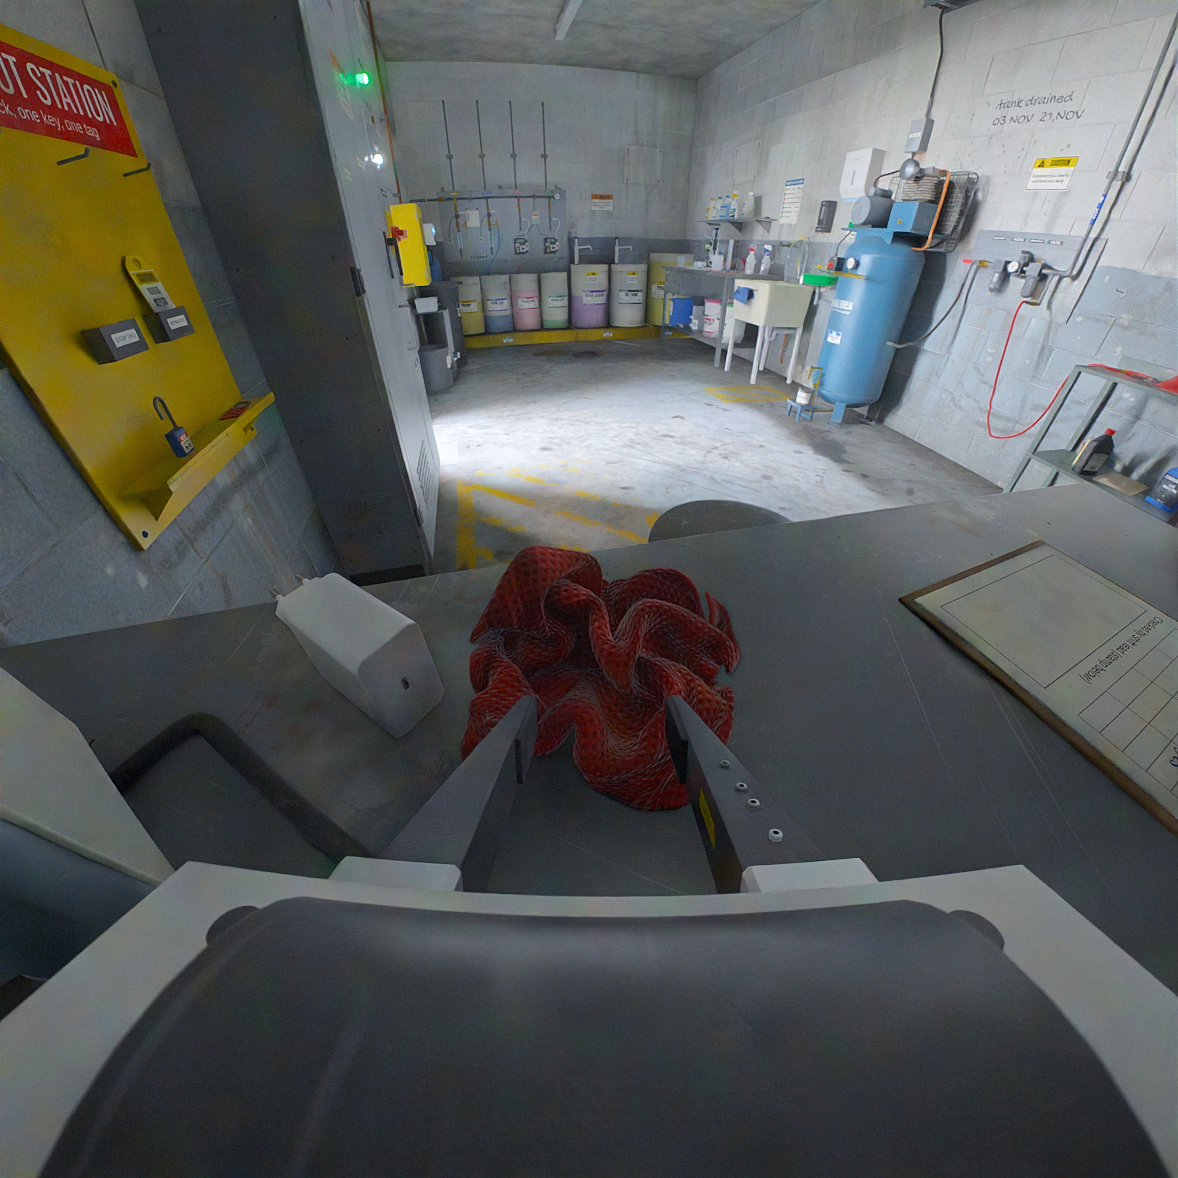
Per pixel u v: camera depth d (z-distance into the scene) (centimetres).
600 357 458.7
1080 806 17.7
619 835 18.1
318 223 87.8
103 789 12.1
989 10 165.8
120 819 11.3
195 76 65.2
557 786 19.8
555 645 23.6
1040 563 32.4
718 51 351.5
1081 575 31.1
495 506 207.2
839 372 281.4
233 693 23.4
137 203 59.2
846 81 259.0
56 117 42.8
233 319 91.6
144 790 18.5
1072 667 23.7
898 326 254.7
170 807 18.0
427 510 160.7
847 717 22.4
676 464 243.5
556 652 23.2
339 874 6.6
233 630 27.4
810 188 320.6
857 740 21.3
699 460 248.1
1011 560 32.7
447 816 8.7
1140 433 162.6
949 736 21.2
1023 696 22.4
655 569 25.6
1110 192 149.3
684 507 88.5
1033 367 202.0
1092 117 145.6
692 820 18.5
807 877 6.5
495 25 306.6
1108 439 156.4
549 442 268.3
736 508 87.6
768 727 22.1
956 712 22.3
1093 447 160.1
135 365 59.2
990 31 169.4
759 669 25.1
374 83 293.8
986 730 21.3
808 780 19.8
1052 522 38.8
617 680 21.0
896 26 213.0
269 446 105.3
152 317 61.4
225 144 73.6
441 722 22.4
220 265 86.6
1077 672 23.4
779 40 302.2
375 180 125.0
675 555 33.8
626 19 300.8
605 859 17.3
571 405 325.8
